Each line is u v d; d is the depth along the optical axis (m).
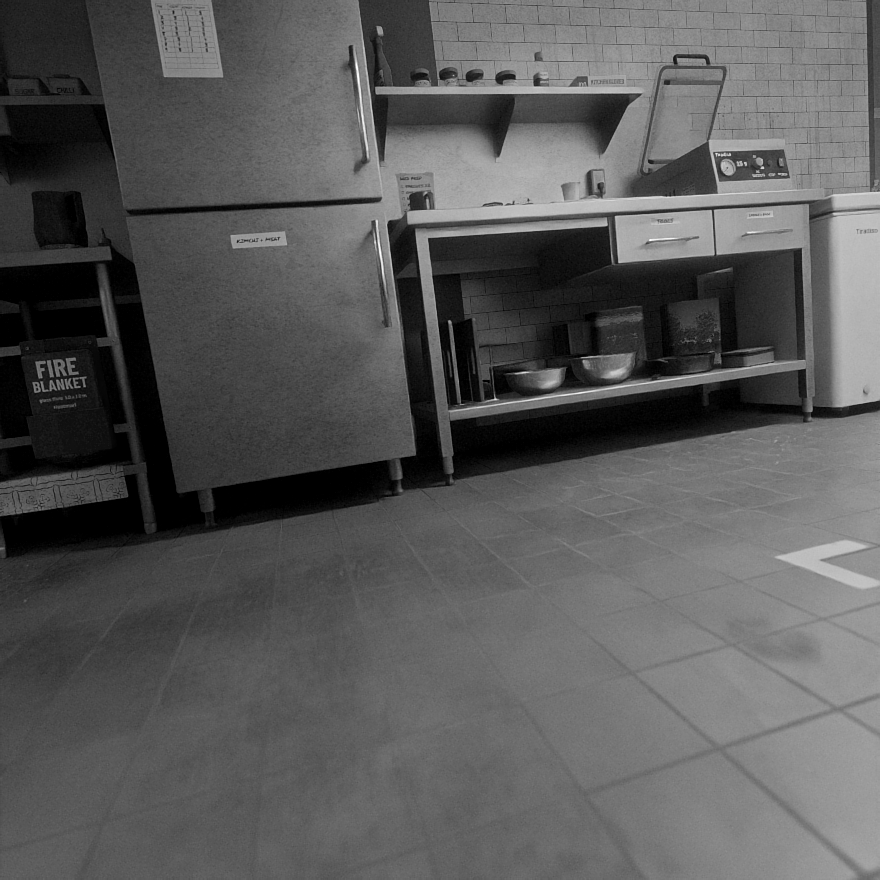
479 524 1.403
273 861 0.490
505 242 2.167
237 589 1.157
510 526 1.356
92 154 2.086
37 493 1.618
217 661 0.861
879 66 2.985
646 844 0.462
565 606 0.904
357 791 0.560
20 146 2.028
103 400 1.643
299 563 1.273
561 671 0.724
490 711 0.660
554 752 0.580
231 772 0.609
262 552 1.389
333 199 1.606
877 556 0.948
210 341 1.559
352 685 0.750
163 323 1.525
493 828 0.496
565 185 1.978
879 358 2.243
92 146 2.084
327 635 0.903
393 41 2.318
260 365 1.598
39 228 1.584
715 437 2.154
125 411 1.669
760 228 2.058
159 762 0.641
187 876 0.485
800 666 0.674
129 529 1.809
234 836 0.522
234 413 1.593
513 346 2.578
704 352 2.353
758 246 2.063
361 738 0.640
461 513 1.523
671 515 1.292
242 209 1.595
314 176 1.586
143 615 1.079
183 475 1.575
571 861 0.455
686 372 2.163
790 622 0.774
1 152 1.999
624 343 2.400
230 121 1.519
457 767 0.576
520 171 2.505
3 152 2.015
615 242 1.926
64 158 2.065
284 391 1.622
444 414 1.842
